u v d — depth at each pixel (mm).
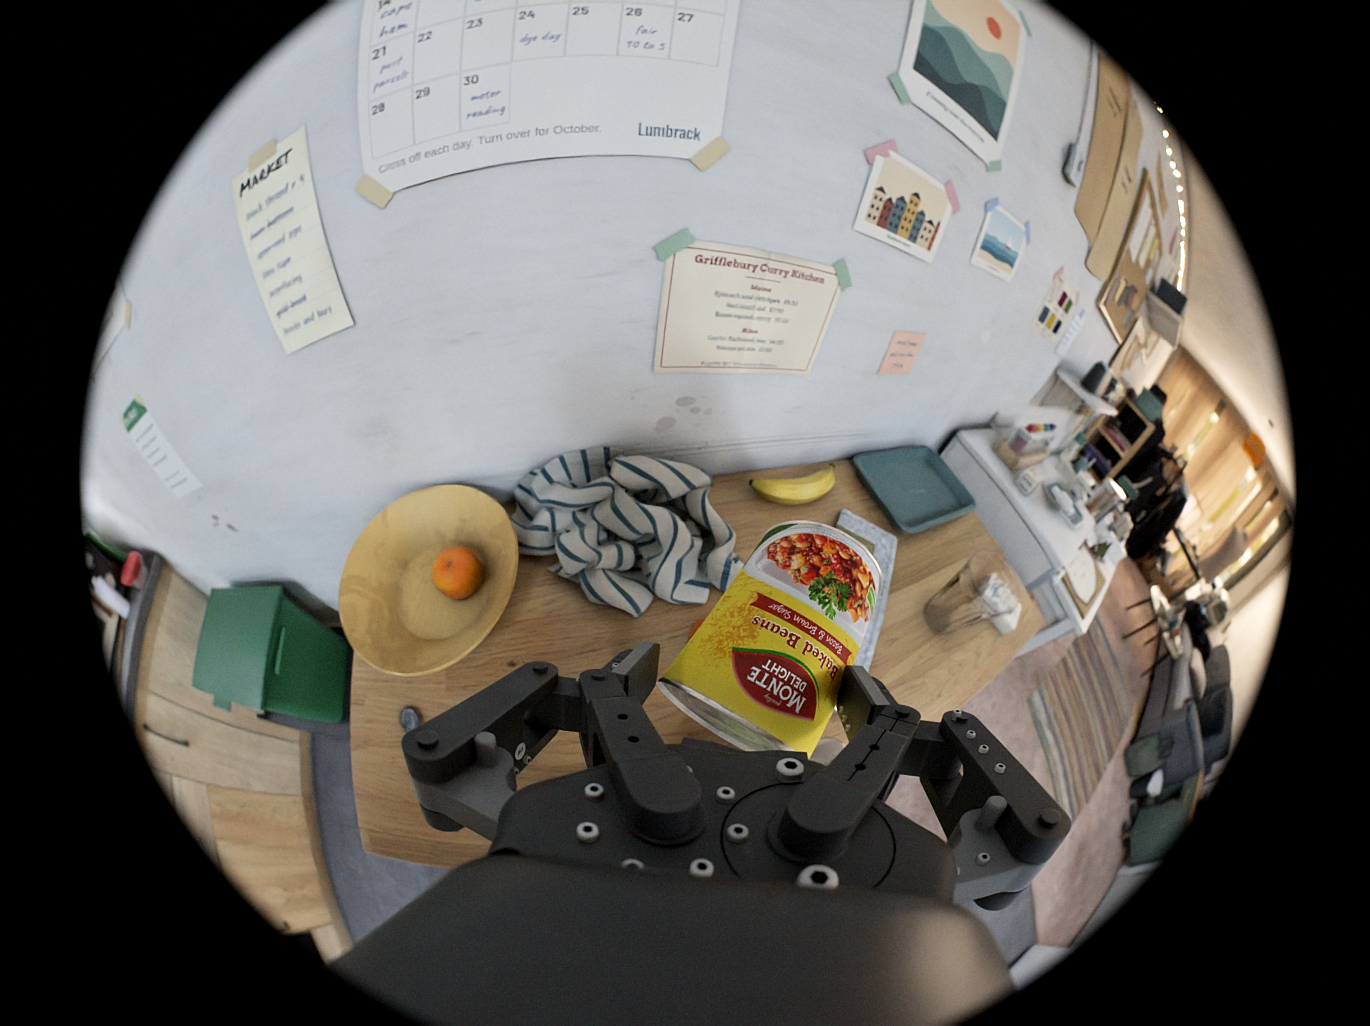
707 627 139
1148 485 951
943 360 459
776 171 217
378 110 77
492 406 333
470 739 51
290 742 440
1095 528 808
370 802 158
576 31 87
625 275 271
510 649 321
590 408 376
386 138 100
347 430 276
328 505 336
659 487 413
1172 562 1244
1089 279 337
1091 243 258
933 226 269
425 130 112
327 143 72
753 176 219
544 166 176
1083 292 368
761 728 96
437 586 313
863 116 169
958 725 61
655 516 366
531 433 377
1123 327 482
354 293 184
